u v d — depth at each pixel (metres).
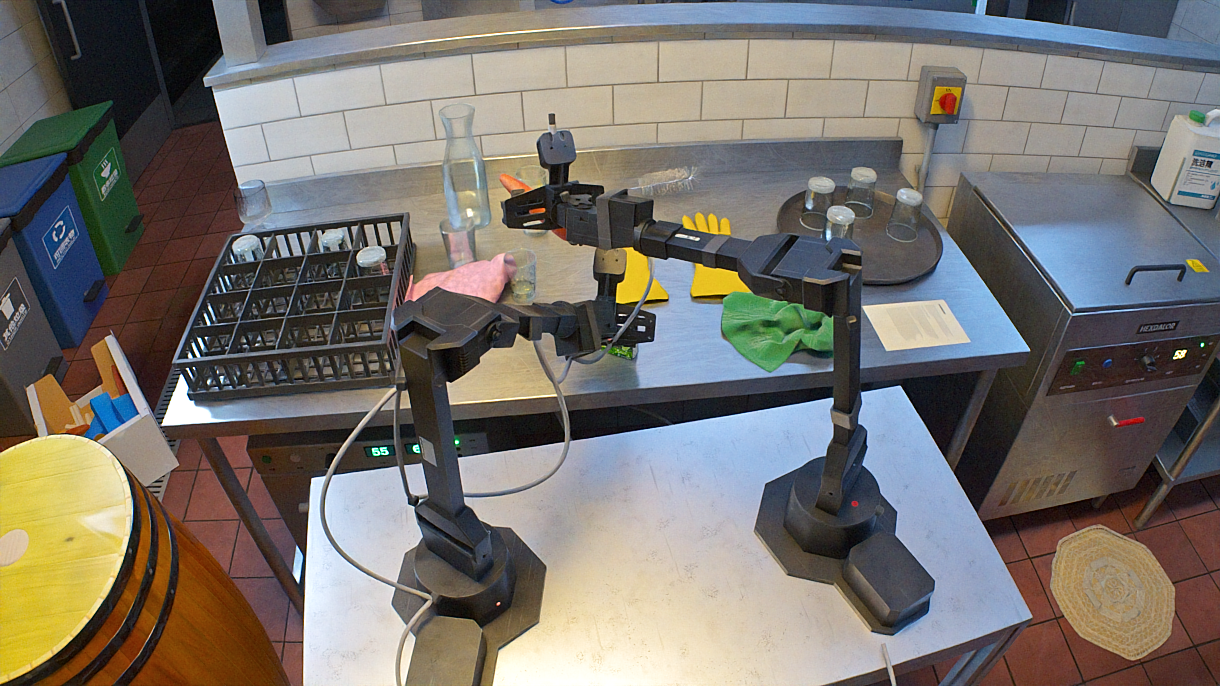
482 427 1.404
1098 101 1.747
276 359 1.229
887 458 1.182
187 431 1.250
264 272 1.444
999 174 1.823
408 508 1.133
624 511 1.125
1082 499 1.926
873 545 1.002
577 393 1.282
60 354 2.583
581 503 1.137
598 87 1.653
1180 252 1.570
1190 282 1.480
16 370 2.250
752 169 1.806
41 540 1.001
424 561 0.970
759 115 1.734
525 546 1.072
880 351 1.340
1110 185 1.810
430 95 1.620
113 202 3.034
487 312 0.776
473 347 0.749
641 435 1.233
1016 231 1.616
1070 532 2.015
